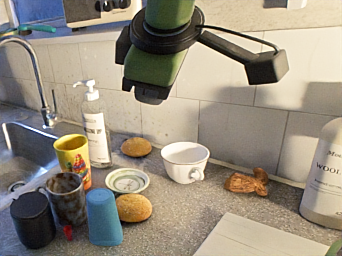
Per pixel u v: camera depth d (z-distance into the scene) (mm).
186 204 572
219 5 517
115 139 862
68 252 550
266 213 505
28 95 1228
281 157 540
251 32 490
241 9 493
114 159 774
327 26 418
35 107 1226
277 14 458
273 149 545
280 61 250
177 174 602
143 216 553
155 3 264
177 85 646
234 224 484
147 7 278
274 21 465
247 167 601
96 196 518
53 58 970
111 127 890
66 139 702
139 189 612
